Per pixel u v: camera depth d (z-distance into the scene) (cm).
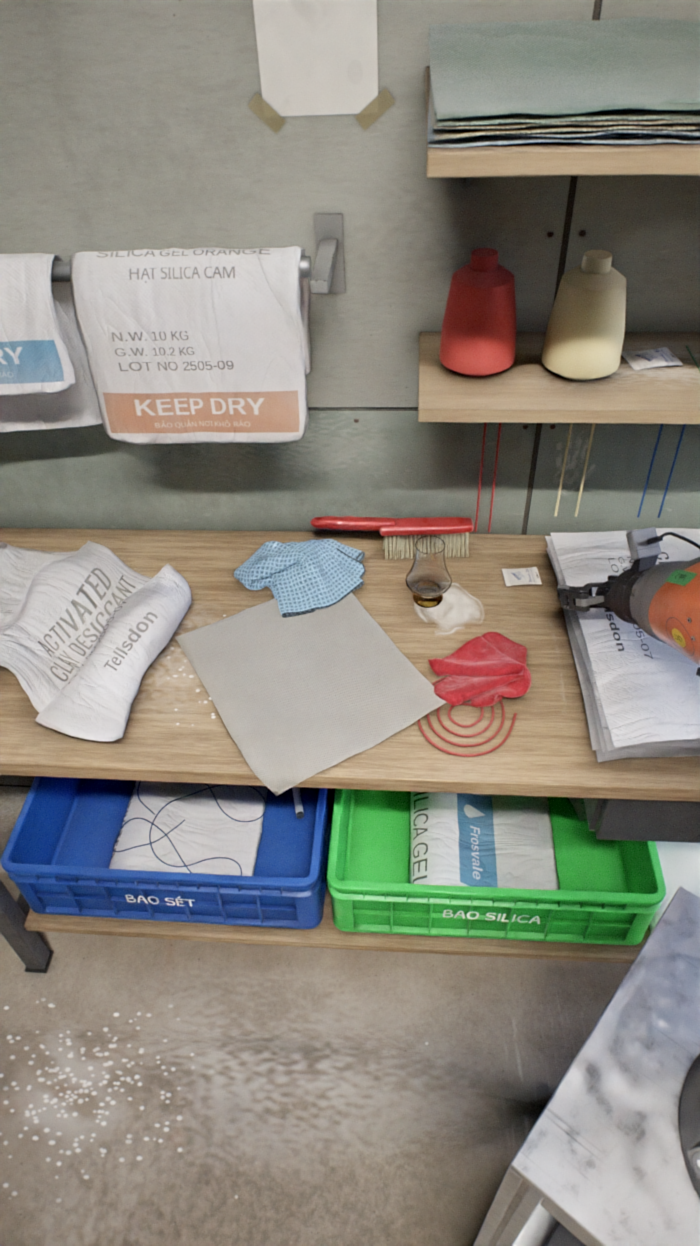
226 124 102.9
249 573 134.3
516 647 123.2
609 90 69.9
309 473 139.4
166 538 148.0
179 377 107.0
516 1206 85.2
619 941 150.8
